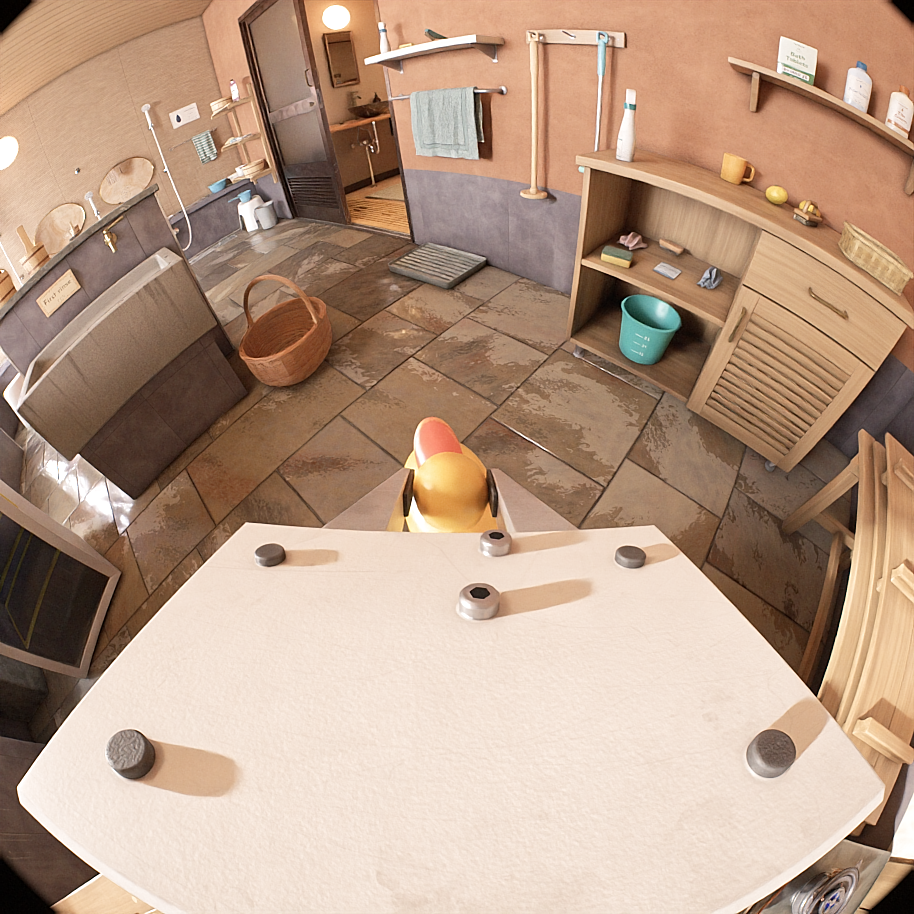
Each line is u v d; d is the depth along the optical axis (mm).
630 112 627
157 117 1614
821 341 612
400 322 1574
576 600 53
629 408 1208
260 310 1807
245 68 1532
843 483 625
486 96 1078
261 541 67
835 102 283
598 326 1334
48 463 1330
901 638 263
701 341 1268
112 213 777
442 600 54
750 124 585
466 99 1052
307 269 2031
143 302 835
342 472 1145
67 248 691
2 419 1454
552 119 1019
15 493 663
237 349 1614
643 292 1329
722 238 934
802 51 248
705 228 956
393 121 1427
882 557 395
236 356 1579
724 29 382
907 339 565
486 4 702
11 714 398
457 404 1270
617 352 1244
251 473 1170
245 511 1082
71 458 808
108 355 809
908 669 223
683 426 1148
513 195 1413
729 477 1016
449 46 855
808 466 995
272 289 1940
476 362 1384
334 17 1526
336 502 1085
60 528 821
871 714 216
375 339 1519
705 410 1046
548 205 1344
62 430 747
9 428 1530
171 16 845
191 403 1202
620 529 75
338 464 1163
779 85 411
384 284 1792
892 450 476
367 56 2084
